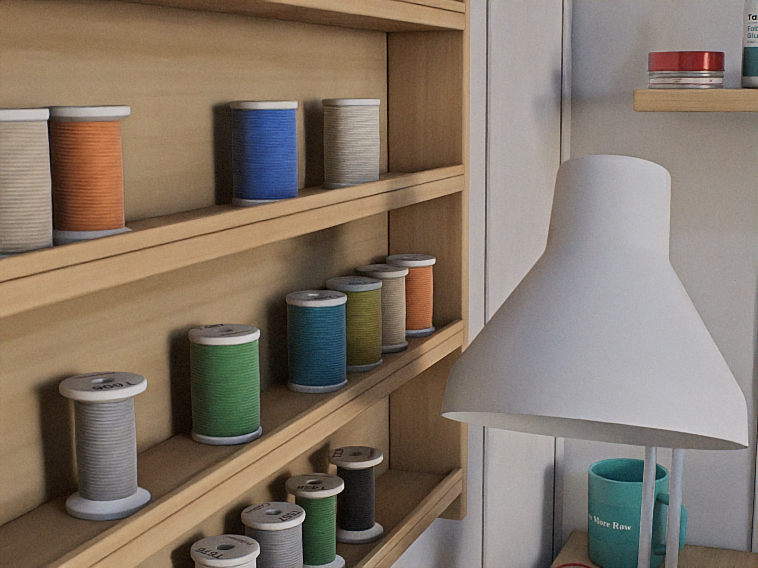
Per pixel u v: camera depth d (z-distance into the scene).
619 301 0.494
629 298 0.495
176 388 0.509
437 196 0.669
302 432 0.513
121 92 0.458
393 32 0.718
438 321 0.736
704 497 1.268
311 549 0.592
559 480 1.298
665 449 1.275
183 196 0.506
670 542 0.779
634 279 0.503
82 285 0.356
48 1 0.412
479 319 0.984
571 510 1.324
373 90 0.705
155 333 0.491
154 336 0.490
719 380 0.488
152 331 0.488
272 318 0.593
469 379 0.502
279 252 0.597
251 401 0.497
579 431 0.595
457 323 0.718
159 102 0.484
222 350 0.487
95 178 0.393
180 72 0.498
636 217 0.519
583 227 0.522
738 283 1.221
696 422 0.471
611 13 1.226
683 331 0.494
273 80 0.580
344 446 0.691
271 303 0.591
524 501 1.170
